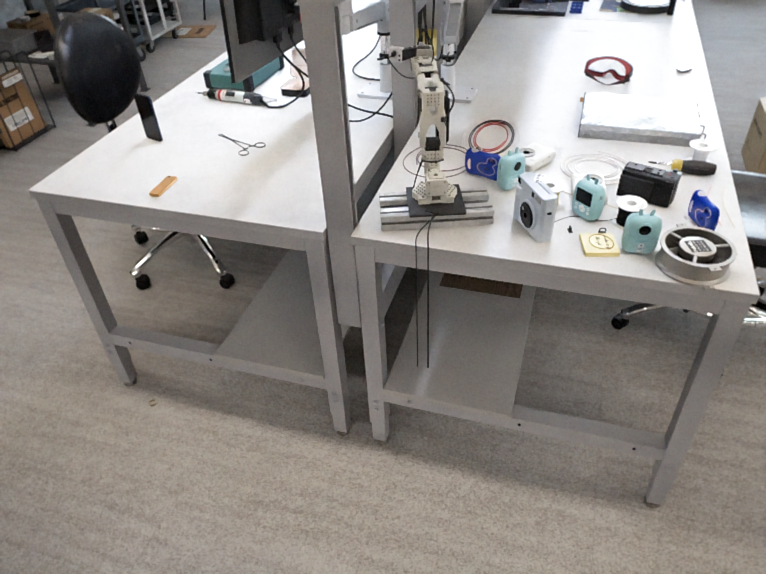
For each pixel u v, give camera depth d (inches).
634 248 54.69
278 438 81.31
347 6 64.92
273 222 61.94
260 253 113.69
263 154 73.47
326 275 63.92
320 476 76.58
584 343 92.31
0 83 148.45
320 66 50.49
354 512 72.61
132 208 66.05
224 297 104.32
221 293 105.18
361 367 90.50
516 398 84.77
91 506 74.73
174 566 68.50
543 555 67.65
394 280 71.90
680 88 83.07
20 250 117.85
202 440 81.60
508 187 64.01
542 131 74.96
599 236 56.87
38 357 95.06
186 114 83.52
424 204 59.89
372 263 61.03
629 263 54.35
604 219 59.80
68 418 85.47
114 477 77.76
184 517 73.07
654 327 94.29
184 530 71.78
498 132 75.27
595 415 81.97
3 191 135.93
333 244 61.88
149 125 76.57
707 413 81.43
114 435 82.86
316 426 82.56
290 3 69.95
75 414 85.97
